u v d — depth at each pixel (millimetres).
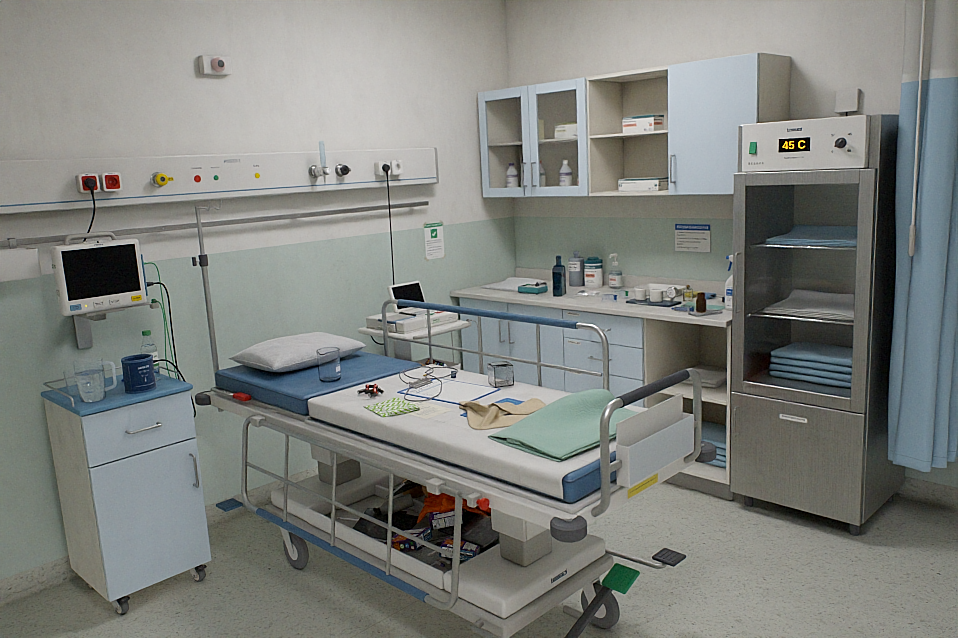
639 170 4433
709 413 4352
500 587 2497
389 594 3113
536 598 2543
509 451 2289
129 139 3380
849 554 3231
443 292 4783
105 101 3296
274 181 3799
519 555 2610
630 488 2248
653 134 4180
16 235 3108
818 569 3129
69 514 3173
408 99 4445
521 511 2169
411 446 2530
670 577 3128
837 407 3267
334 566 3358
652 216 4437
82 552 3136
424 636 2822
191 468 3183
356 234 4280
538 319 2953
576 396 2538
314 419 2951
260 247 3875
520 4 4835
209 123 3627
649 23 4246
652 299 4023
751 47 3880
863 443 3225
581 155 4282
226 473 3862
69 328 3282
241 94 3726
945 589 2943
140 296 3146
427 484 2377
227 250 3752
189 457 3172
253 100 3772
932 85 2876
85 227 3288
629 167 4476
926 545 3270
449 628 2863
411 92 4456
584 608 2846
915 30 2942
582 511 2096
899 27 3412
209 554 3277
